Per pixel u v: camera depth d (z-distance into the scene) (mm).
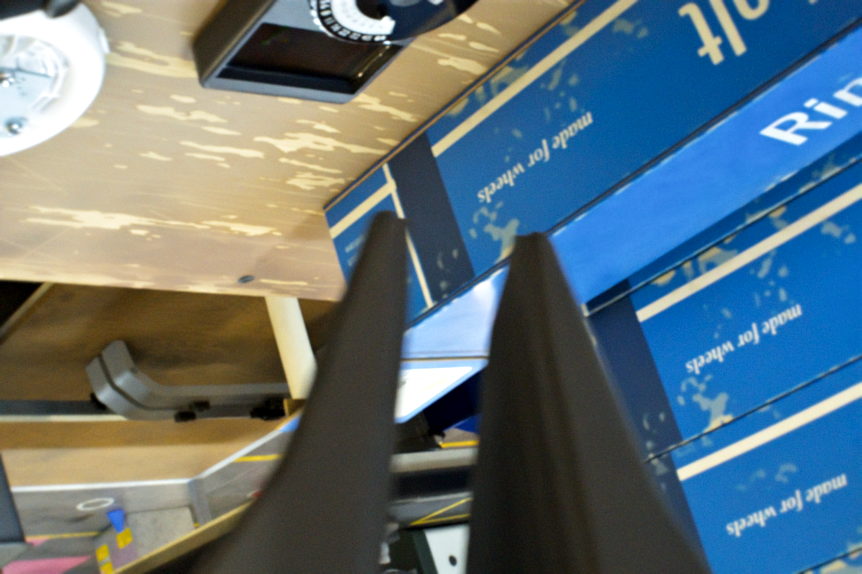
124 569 1716
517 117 429
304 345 1497
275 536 60
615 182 395
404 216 471
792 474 454
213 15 351
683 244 498
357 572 59
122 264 499
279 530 60
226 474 4416
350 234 495
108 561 4744
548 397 74
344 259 498
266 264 551
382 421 69
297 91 379
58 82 337
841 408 441
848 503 435
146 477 3316
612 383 76
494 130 437
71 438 2732
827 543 439
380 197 482
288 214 506
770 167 419
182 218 476
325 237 543
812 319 454
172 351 2406
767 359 466
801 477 451
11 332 2053
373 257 82
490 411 89
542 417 73
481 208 441
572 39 411
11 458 2740
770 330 467
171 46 359
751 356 472
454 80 440
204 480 4405
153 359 2416
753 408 469
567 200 410
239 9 338
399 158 475
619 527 65
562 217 412
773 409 462
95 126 387
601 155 400
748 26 357
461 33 409
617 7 396
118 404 2312
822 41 337
